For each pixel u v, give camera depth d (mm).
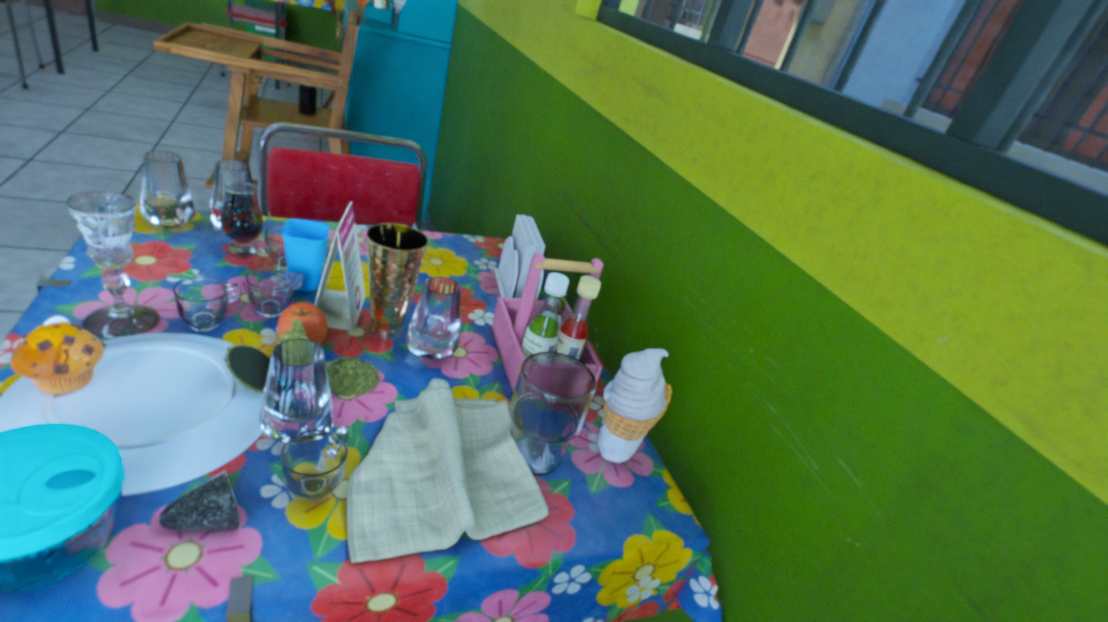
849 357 626
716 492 822
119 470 488
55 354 583
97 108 3195
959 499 516
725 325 816
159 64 4131
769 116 750
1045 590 454
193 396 657
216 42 2063
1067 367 447
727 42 943
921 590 545
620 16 1247
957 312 524
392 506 613
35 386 619
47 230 2135
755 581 746
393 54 2534
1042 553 457
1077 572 436
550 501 681
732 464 793
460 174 2347
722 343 820
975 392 508
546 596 643
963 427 515
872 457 597
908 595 557
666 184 964
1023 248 477
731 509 792
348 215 834
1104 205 472
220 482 567
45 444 484
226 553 533
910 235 568
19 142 2646
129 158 2786
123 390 640
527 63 1631
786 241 717
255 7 4739
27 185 2358
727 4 921
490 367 870
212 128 3369
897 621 566
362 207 1429
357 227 1145
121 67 3871
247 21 4154
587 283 787
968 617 506
